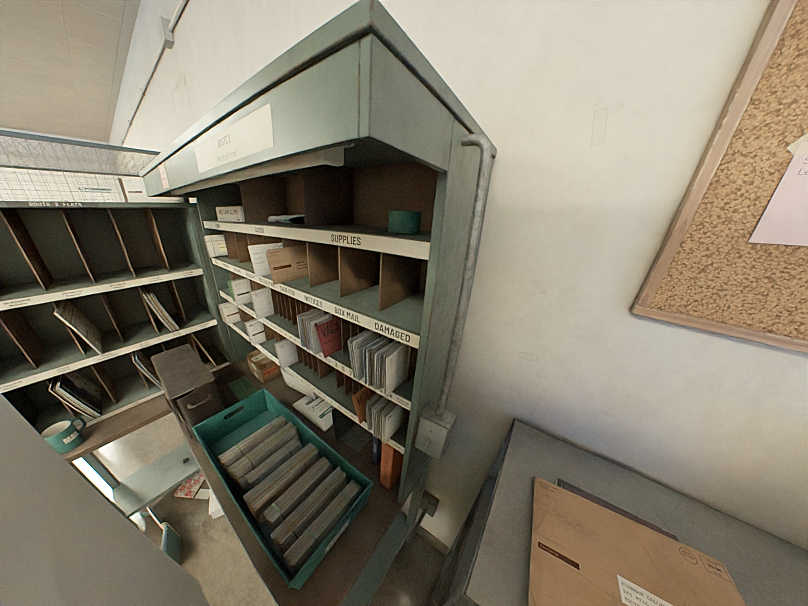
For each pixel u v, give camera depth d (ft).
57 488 0.648
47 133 10.938
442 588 2.136
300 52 0.579
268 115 0.763
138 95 6.001
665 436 1.360
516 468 1.541
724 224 0.941
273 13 2.159
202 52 3.206
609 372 1.468
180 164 1.489
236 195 3.404
